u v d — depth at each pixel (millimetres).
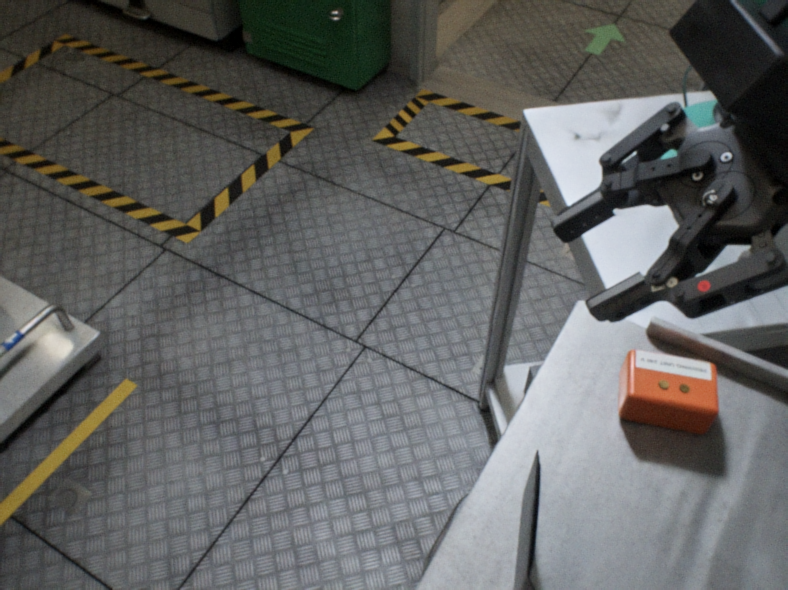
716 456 683
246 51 2831
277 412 1758
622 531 636
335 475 1648
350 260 2089
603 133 1083
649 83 2666
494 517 646
